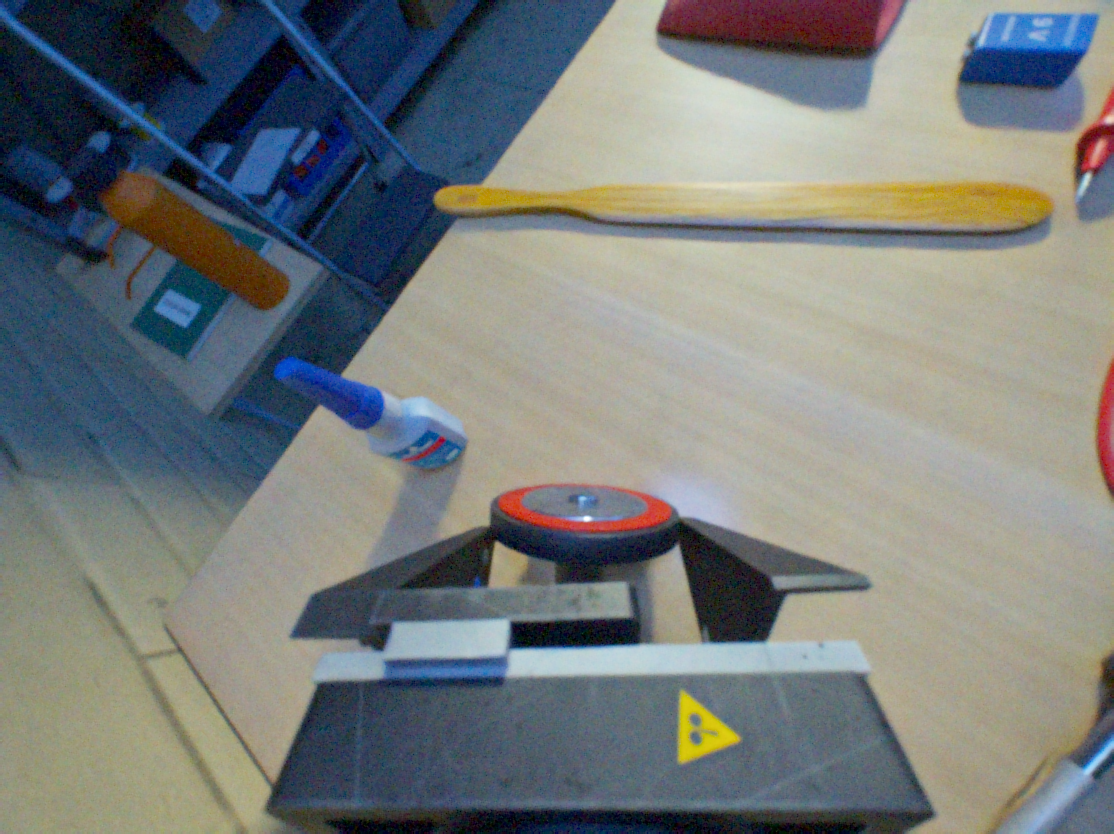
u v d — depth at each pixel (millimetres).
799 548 190
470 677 77
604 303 255
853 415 200
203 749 221
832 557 186
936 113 234
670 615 196
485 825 68
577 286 264
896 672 169
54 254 1073
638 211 261
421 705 74
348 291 1560
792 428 206
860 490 190
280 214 1567
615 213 265
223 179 1051
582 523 151
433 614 82
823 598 182
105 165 488
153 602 287
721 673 74
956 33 246
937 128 232
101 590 271
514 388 254
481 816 65
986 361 192
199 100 1247
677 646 78
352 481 265
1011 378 188
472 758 67
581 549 142
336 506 263
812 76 264
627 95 301
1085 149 203
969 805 152
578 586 84
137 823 179
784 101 264
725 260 242
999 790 151
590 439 232
